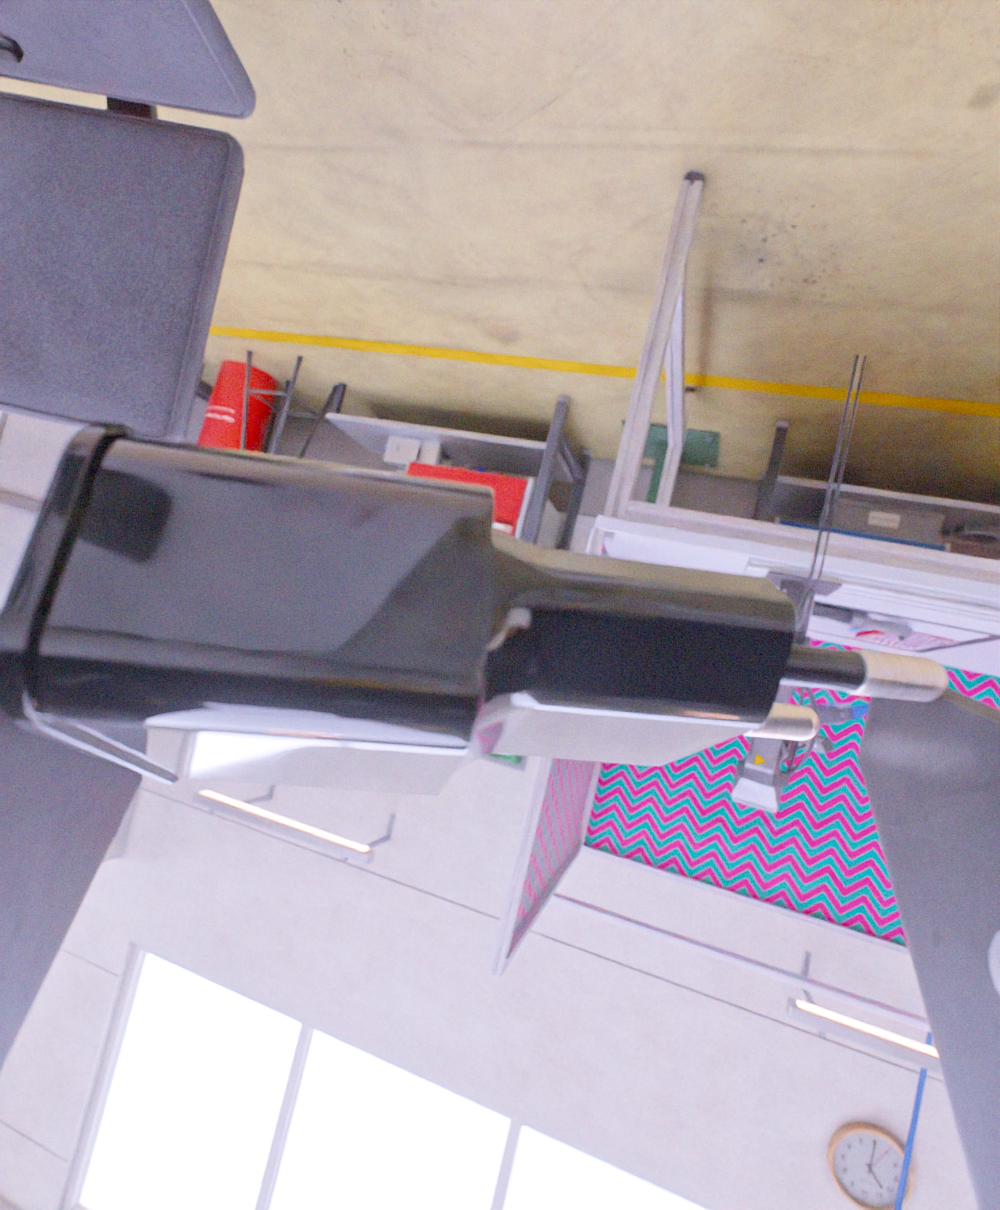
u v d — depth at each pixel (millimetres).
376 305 2245
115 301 868
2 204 883
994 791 52
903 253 1434
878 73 1061
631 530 1272
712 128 1237
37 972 51
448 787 3248
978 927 52
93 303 872
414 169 1538
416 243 1830
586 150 1361
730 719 52
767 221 1436
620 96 1216
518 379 2569
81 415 882
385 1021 3175
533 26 1121
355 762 51
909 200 1292
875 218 1357
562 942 3016
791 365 1994
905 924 60
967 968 52
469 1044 3056
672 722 53
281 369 3095
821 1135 2643
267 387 3202
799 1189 2638
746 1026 2765
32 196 876
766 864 2079
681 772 2178
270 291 2329
